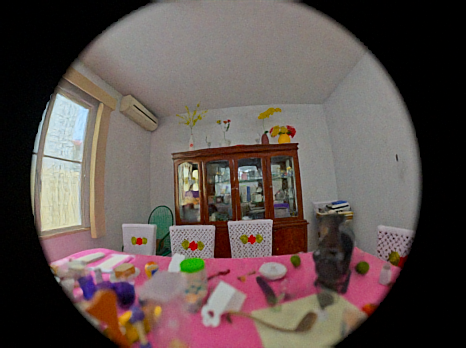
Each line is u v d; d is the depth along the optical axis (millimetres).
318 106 2389
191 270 575
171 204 2506
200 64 1523
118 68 1333
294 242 1784
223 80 1840
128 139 2028
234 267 870
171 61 1418
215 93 2120
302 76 1724
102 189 1413
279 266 784
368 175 1515
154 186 2565
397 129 1003
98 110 1386
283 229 1813
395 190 1108
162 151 2605
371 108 1298
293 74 1702
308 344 289
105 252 1034
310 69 1573
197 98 2210
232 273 800
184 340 349
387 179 1215
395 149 1069
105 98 1391
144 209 2353
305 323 348
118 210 1764
